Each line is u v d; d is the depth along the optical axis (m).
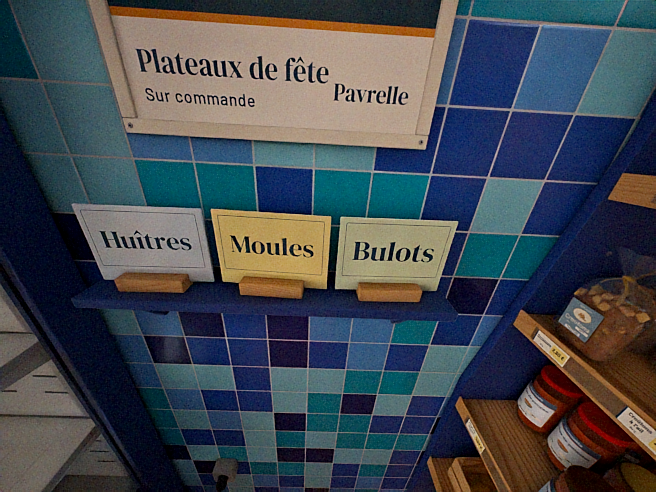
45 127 0.378
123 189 0.422
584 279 0.477
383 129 0.372
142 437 0.687
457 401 0.654
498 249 0.479
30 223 0.399
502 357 0.579
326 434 0.783
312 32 0.320
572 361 0.404
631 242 0.441
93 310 0.518
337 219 0.449
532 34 0.329
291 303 0.414
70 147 0.391
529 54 0.339
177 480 0.881
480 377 0.612
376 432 0.778
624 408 0.333
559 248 0.458
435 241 0.410
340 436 0.789
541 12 0.319
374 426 0.763
